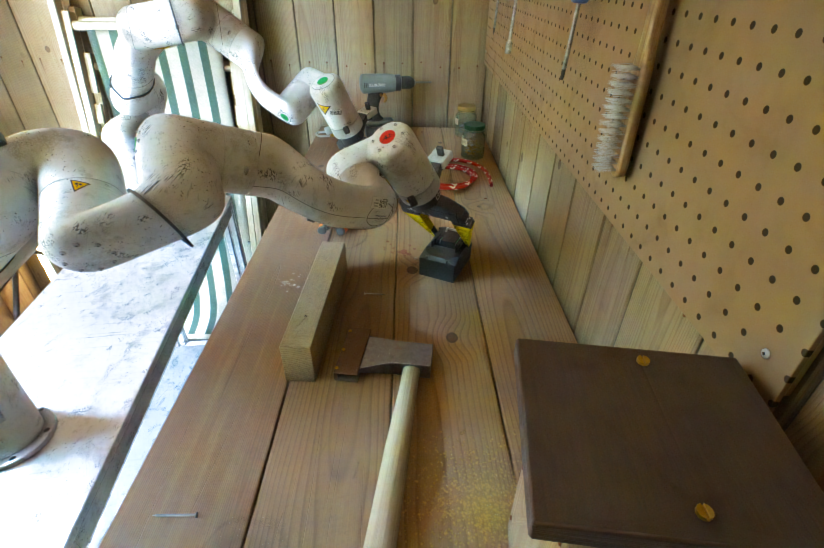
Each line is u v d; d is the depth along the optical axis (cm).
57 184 49.4
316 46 161.1
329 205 62.0
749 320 36.0
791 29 32.1
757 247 35.2
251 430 61.2
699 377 33.8
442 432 61.4
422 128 175.7
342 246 87.6
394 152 67.1
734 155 37.6
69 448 72.9
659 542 24.3
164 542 49.2
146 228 49.4
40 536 61.7
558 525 24.8
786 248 32.5
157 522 50.9
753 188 35.6
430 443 59.9
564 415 30.8
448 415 63.7
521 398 32.1
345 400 65.6
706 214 41.1
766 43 34.3
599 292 69.3
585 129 68.9
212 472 56.0
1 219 50.4
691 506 25.7
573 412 31.0
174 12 92.8
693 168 43.0
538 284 90.4
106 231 48.0
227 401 65.1
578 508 25.5
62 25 148.0
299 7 154.4
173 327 100.3
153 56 107.9
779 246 33.1
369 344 72.8
